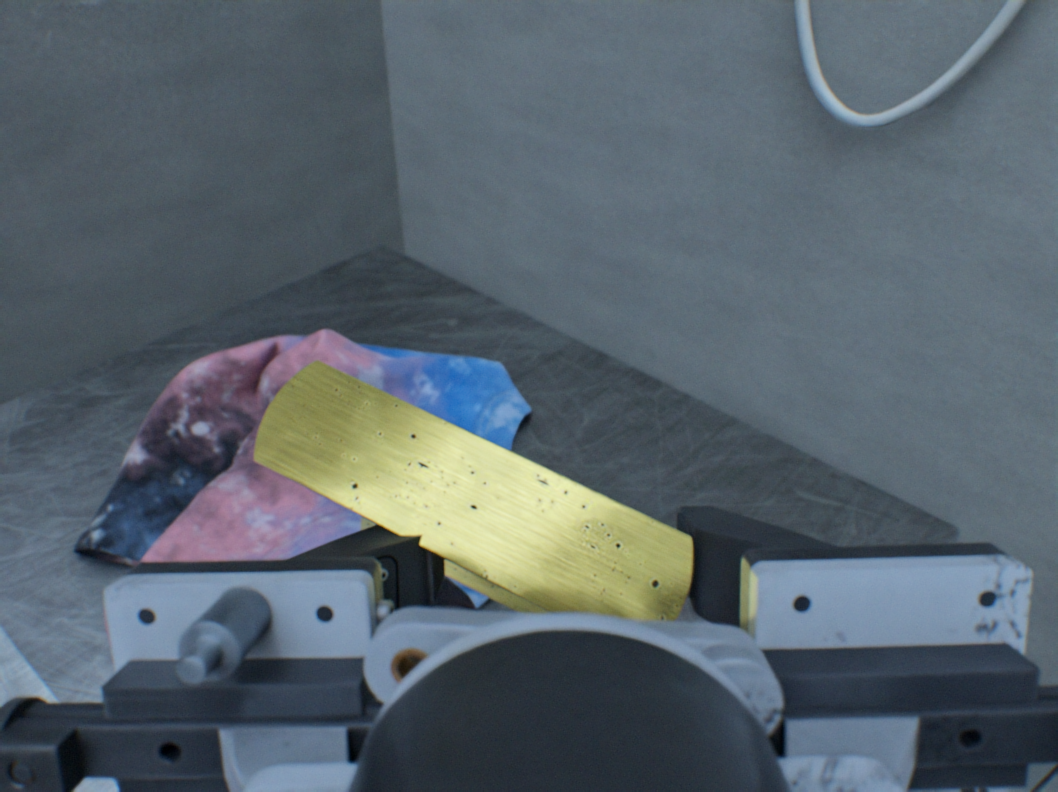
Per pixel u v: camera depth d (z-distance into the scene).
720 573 0.166
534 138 0.481
